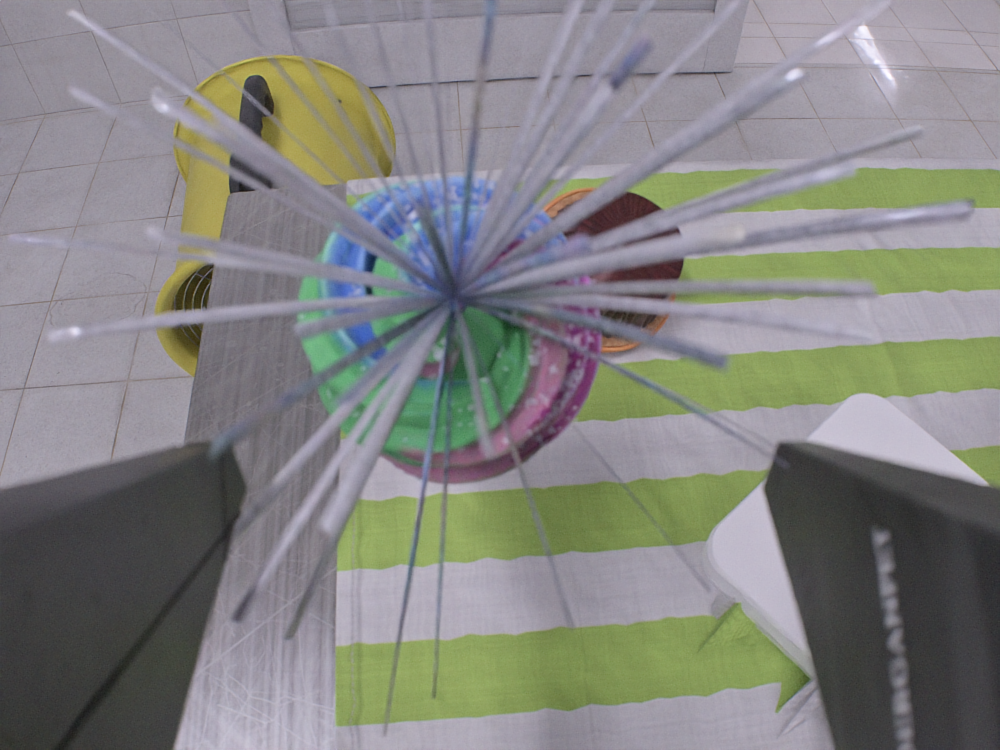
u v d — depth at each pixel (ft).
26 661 0.201
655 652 0.941
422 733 0.892
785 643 0.899
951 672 0.213
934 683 0.222
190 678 0.320
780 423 1.120
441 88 5.868
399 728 0.895
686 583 0.990
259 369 1.193
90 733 0.233
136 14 5.297
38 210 5.244
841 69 6.025
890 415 1.041
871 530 0.273
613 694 0.914
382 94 5.842
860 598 0.280
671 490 1.065
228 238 1.353
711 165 1.420
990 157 5.431
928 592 0.230
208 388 1.175
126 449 4.139
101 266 4.910
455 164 5.365
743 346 1.199
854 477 0.289
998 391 1.143
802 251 1.311
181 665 0.312
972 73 6.062
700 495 1.059
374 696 0.917
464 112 5.693
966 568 0.209
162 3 5.253
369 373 0.293
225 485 0.373
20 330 4.626
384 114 4.206
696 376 1.169
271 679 0.931
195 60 5.681
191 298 3.848
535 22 5.482
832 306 1.242
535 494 1.066
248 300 1.271
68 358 4.495
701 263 1.296
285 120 3.679
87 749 0.230
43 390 4.367
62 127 5.784
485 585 0.995
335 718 0.902
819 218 1.356
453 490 1.071
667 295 1.091
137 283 4.816
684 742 0.879
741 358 1.186
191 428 1.135
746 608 0.929
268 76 3.855
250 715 0.906
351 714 0.905
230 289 1.286
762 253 1.308
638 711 0.901
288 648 0.953
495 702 0.912
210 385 1.178
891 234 1.334
